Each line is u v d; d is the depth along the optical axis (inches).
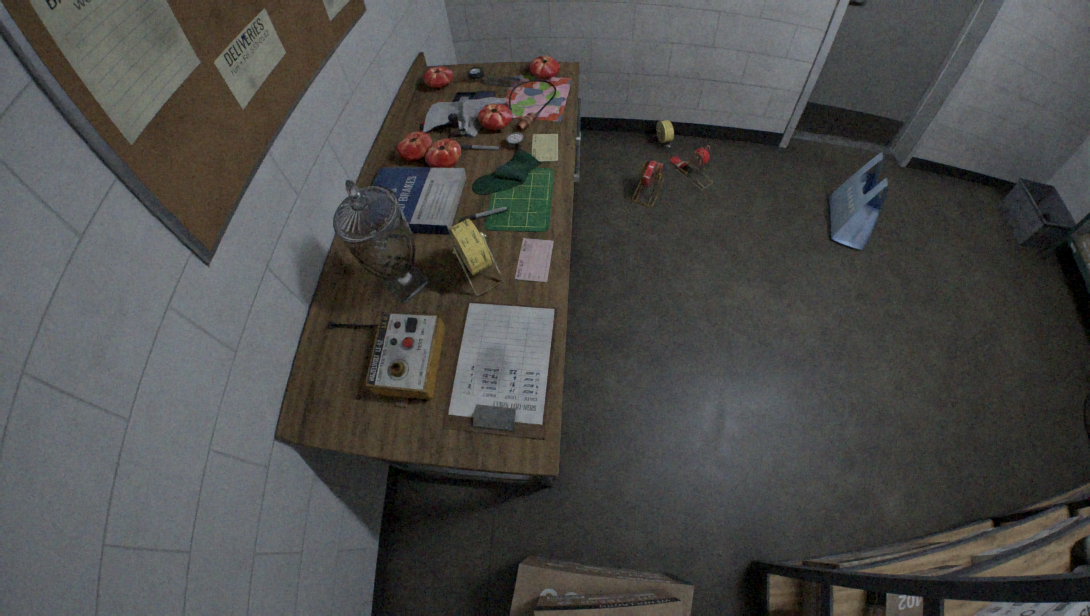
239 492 28.08
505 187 48.93
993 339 68.17
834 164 91.91
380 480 55.84
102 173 15.93
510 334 40.23
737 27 69.90
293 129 34.50
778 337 71.24
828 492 58.00
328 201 42.17
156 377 20.90
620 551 56.24
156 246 20.81
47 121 11.60
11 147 9.78
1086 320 68.06
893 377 66.28
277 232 34.02
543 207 47.43
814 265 78.14
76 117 13.03
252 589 27.28
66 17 10.45
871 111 87.00
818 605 42.02
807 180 89.12
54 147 12.40
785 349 70.11
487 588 54.01
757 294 75.43
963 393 63.38
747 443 62.89
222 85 23.87
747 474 60.57
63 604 10.44
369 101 48.47
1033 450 55.48
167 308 22.01
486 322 40.88
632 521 58.27
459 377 38.33
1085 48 44.58
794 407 65.14
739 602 51.33
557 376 38.39
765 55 74.21
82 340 15.30
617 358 70.57
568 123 54.41
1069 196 73.60
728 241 81.14
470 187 49.41
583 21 72.72
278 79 30.10
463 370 38.64
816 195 86.94
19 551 8.91
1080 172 68.11
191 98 21.24
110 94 14.86
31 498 10.57
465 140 53.47
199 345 25.06
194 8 19.22
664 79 82.88
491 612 52.28
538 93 57.77
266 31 27.07
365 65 45.97
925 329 70.41
